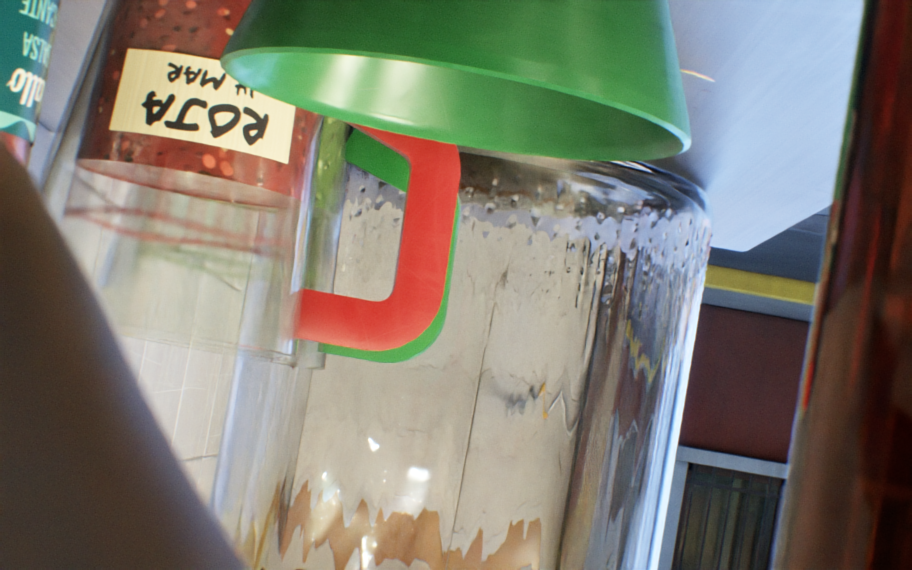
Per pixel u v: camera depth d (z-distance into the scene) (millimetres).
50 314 82
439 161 648
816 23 552
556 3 432
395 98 528
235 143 605
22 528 69
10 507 70
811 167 799
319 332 640
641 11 449
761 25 566
